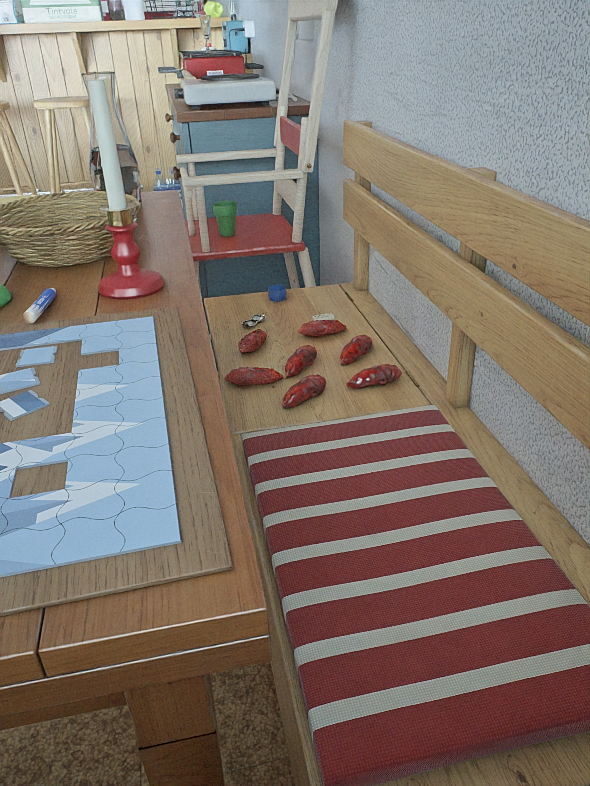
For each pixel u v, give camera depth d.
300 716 0.630
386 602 0.706
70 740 1.096
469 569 0.739
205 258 1.629
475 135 0.979
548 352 0.768
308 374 1.249
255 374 1.201
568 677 0.617
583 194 0.744
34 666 0.364
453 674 0.624
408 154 1.120
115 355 0.677
